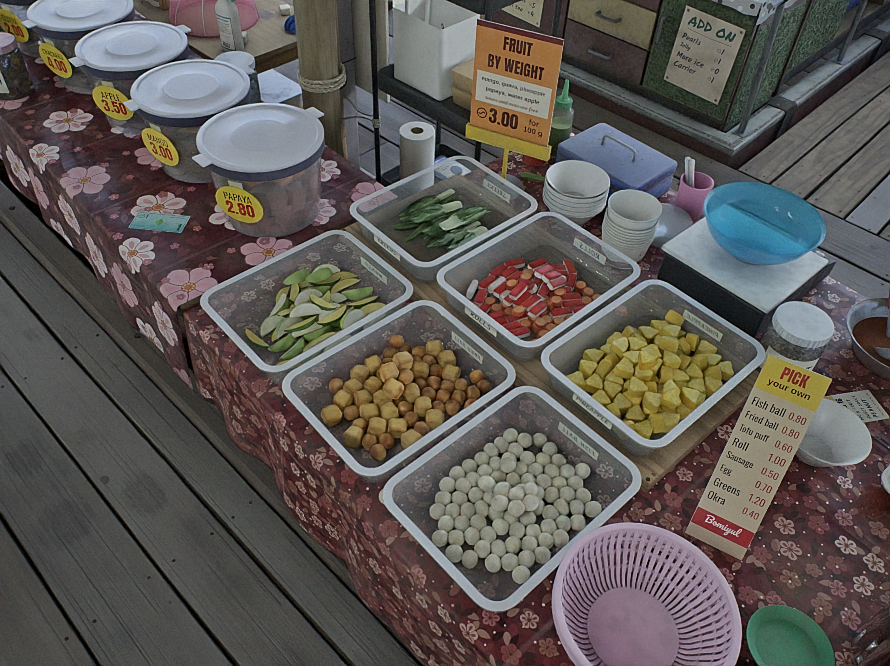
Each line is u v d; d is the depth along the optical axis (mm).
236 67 1857
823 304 1633
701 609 1085
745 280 1517
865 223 2599
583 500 1242
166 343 1708
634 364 1392
